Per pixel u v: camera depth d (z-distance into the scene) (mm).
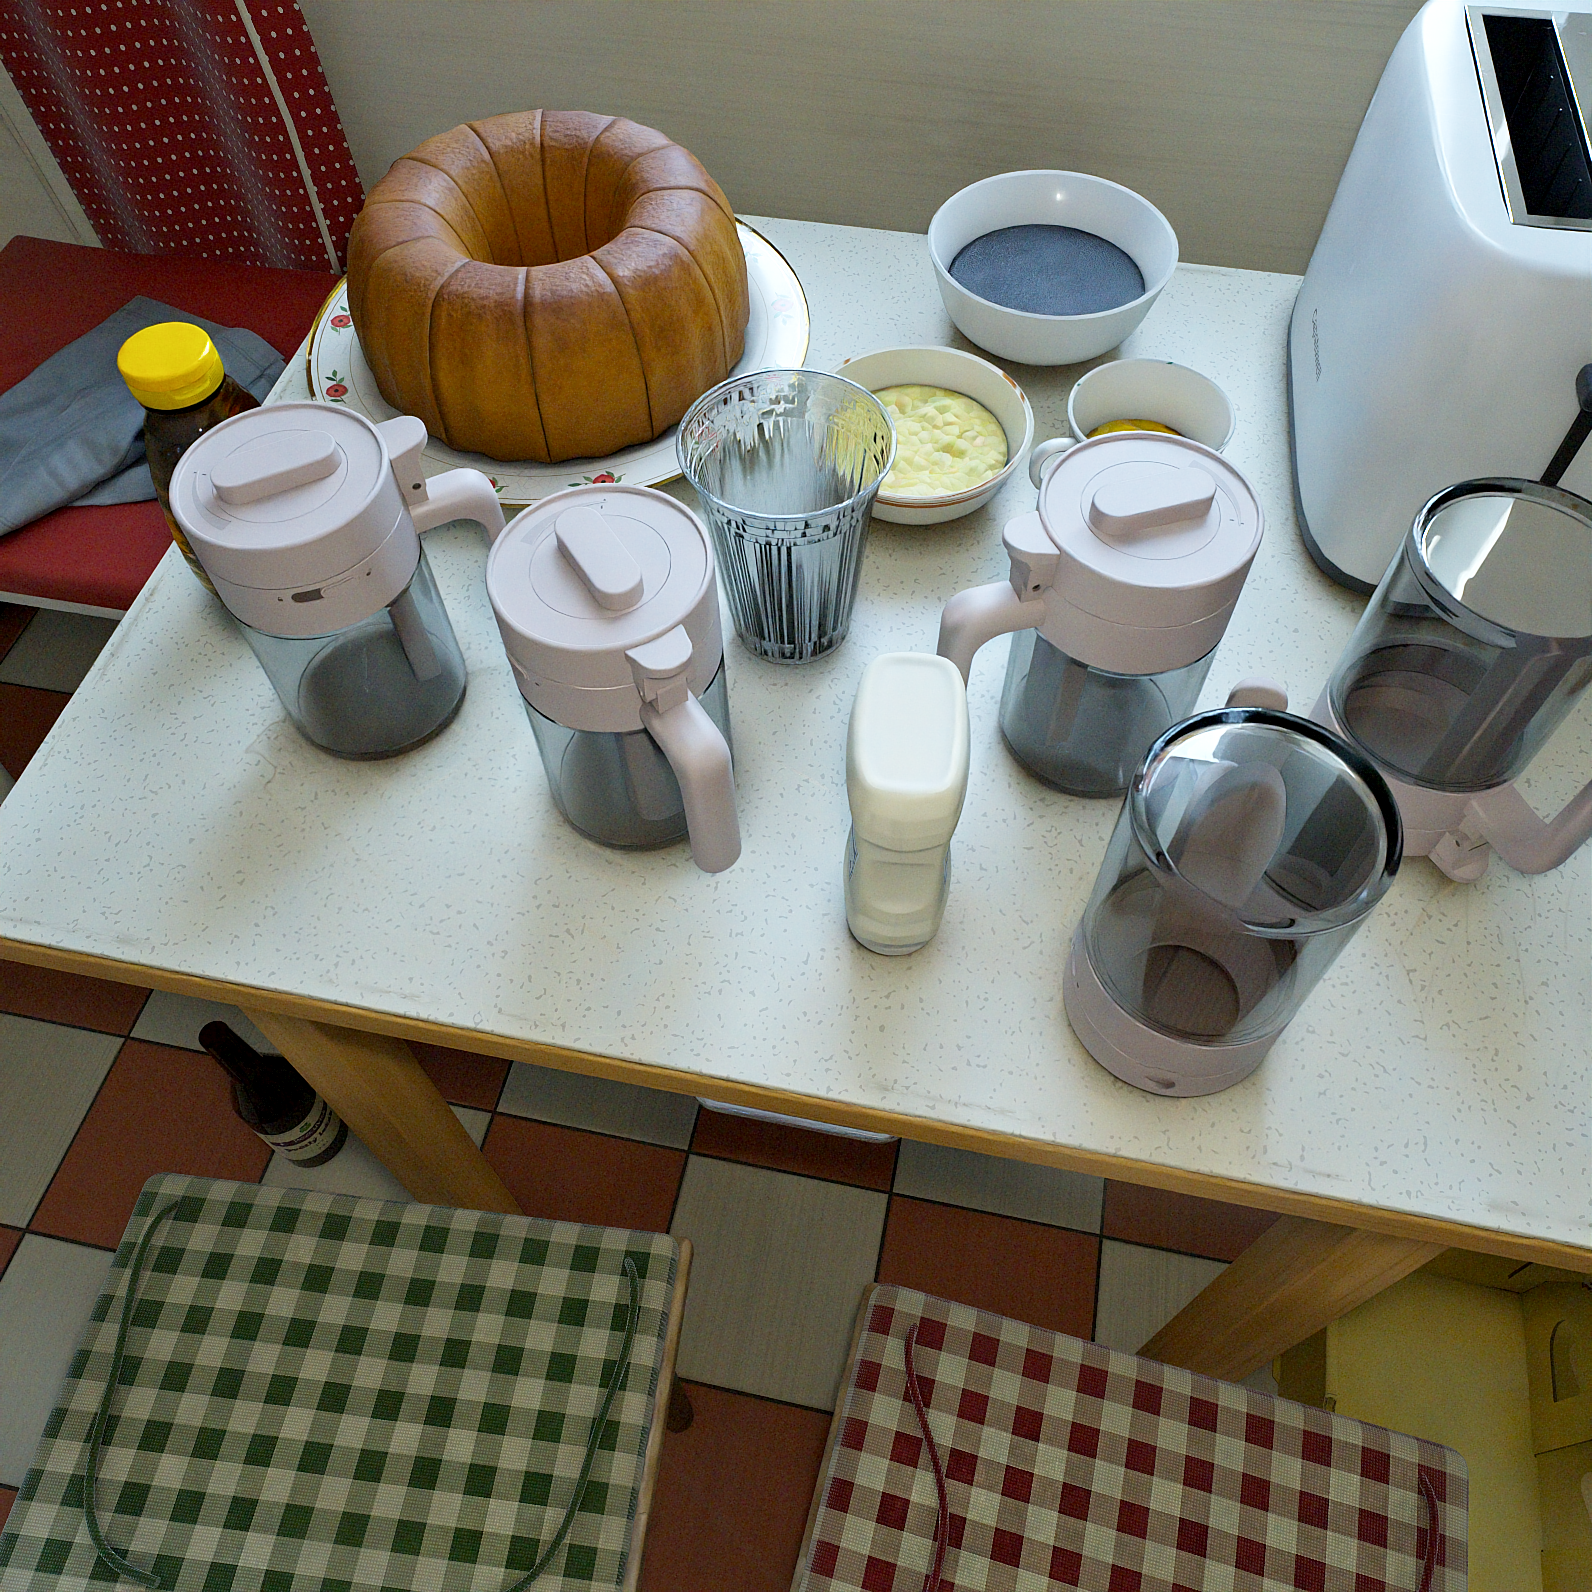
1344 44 842
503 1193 1110
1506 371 549
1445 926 570
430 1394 708
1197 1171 514
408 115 1022
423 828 605
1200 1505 668
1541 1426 1114
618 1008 554
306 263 1082
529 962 566
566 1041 547
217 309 1032
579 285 658
